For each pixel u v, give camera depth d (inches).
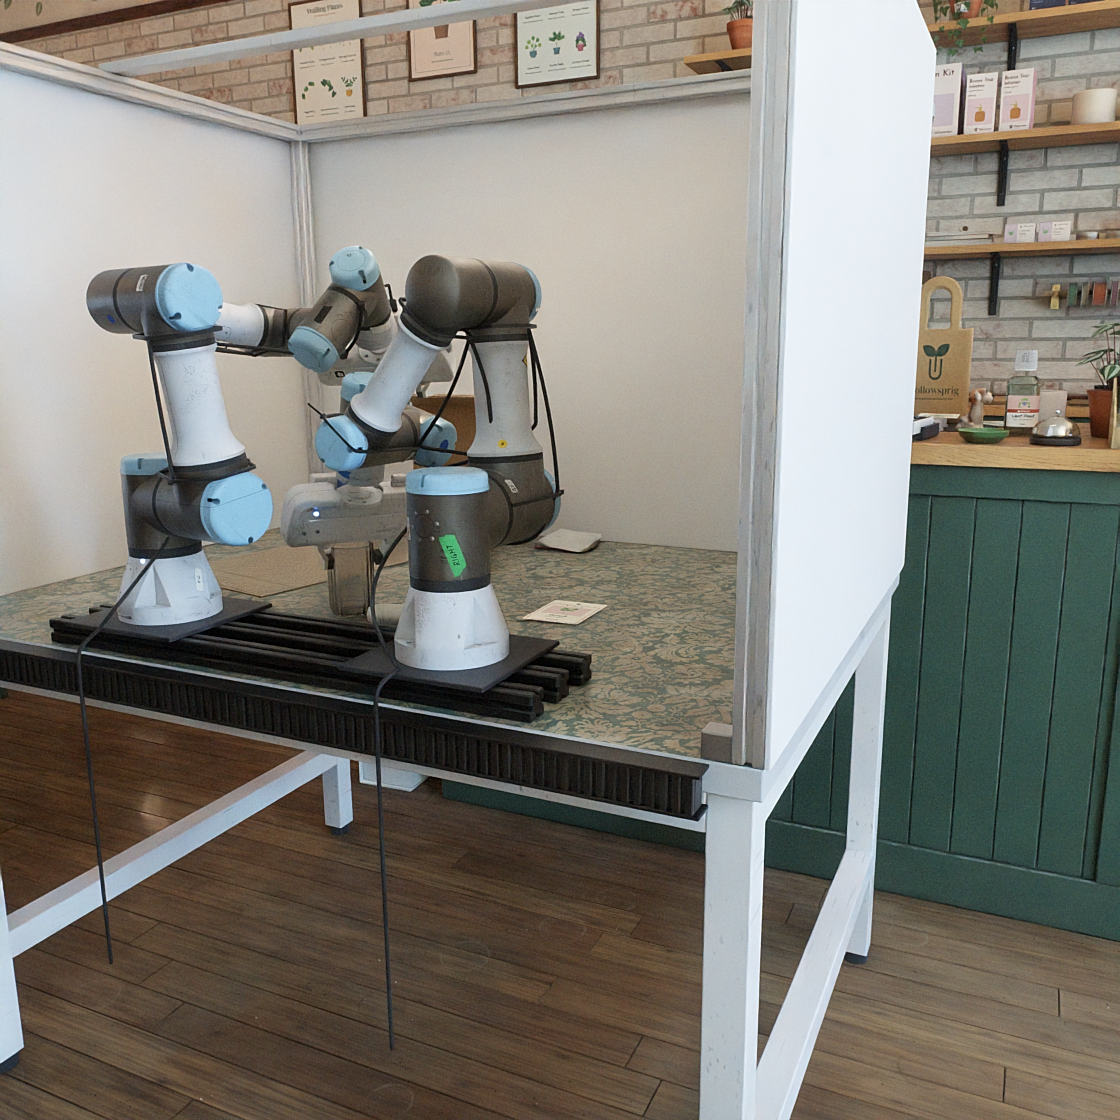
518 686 40.98
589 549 73.70
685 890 81.87
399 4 164.94
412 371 43.82
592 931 76.30
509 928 76.78
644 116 69.36
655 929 76.48
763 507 33.91
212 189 74.14
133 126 67.45
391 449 46.53
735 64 139.68
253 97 180.50
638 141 69.86
